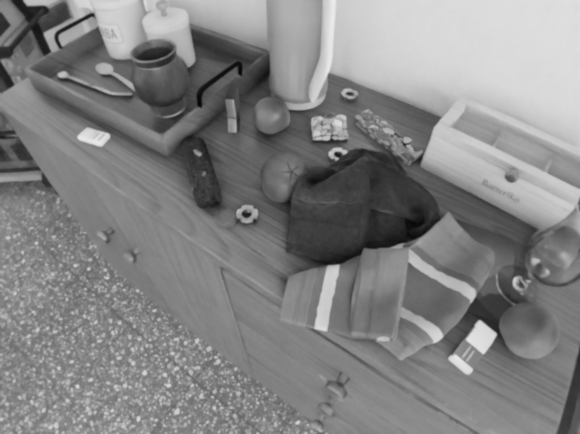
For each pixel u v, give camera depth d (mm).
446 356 379
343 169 475
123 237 727
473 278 411
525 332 349
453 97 591
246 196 506
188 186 516
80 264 1376
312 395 687
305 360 545
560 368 369
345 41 638
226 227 472
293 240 451
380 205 448
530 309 358
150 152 557
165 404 1093
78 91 643
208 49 718
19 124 625
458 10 496
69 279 1337
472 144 460
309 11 478
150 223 538
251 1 692
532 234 470
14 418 1047
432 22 529
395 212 449
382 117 605
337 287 415
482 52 516
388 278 412
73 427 1043
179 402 1097
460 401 353
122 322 1244
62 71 667
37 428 1034
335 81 665
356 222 446
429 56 568
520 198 463
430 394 359
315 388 633
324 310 404
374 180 461
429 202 438
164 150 539
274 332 538
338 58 670
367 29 598
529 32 461
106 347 1192
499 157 447
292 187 461
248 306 525
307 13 479
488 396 355
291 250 443
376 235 451
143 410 1080
